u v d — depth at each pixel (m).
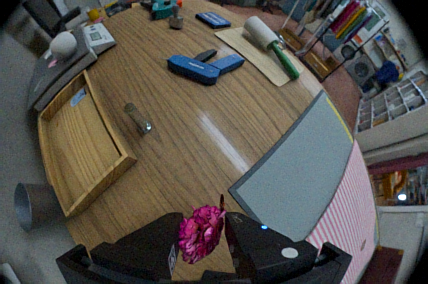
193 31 0.291
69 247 0.154
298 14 2.023
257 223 0.092
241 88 0.256
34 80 0.152
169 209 0.194
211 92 0.246
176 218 0.106
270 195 0.213
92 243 0.160
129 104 0.150
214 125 0.231
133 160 0.190
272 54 0.297
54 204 0.125
